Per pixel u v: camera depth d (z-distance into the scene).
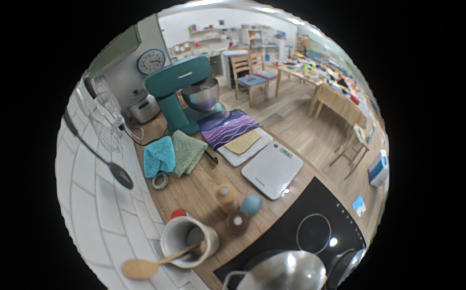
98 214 0.155
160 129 0.727
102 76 0.454
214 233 0.352
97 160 0.239
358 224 0.283
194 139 0.579
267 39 3.007
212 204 0.456
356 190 1.095
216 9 1.421
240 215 0.276
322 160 1.430
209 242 0.251
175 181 0.525
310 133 1.685
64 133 0.091
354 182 1.159
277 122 1.871
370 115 1.821
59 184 0.056
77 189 0.119
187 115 0.692
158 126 0.748
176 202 0.477
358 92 1.168
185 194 0.490
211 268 0.339
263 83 1.847
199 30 1.871
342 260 0.218
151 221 0.357
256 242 0.363
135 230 0.246
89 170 0.186
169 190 0.507
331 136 1.604
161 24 1.284
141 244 0.227
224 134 0.596
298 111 1.970
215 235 0.349
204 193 0.482
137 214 0.309
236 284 0.294
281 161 0.484
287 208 0.407
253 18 2.073
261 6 0.809
